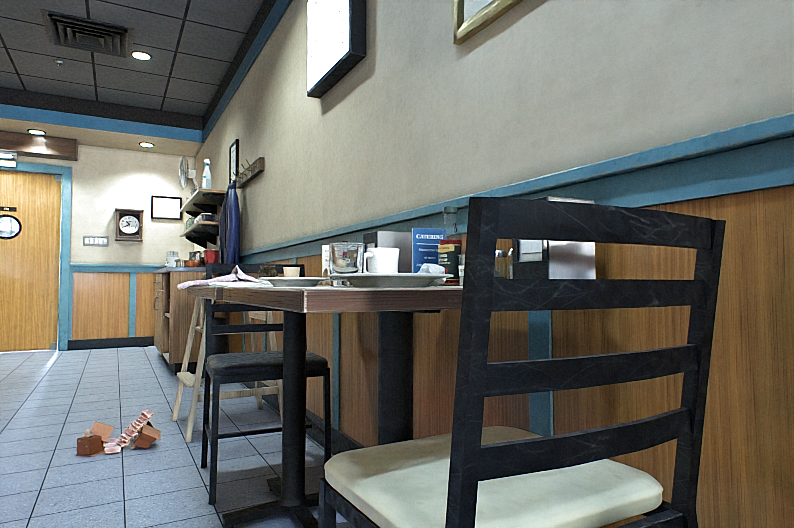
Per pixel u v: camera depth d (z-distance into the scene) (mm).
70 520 1738
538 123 1270
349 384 2232
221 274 4369
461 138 1554
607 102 1094
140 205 6583
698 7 930
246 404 3354
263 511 1694
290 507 1705
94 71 4911
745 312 839
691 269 917
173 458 2331
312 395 2645
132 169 6558
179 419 2997
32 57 4628
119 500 1889
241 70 4276
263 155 3675
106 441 2487
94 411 3206
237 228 4004
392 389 1101
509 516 661
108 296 6377
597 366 621
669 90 973
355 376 2178
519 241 1066
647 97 1012
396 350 1103
